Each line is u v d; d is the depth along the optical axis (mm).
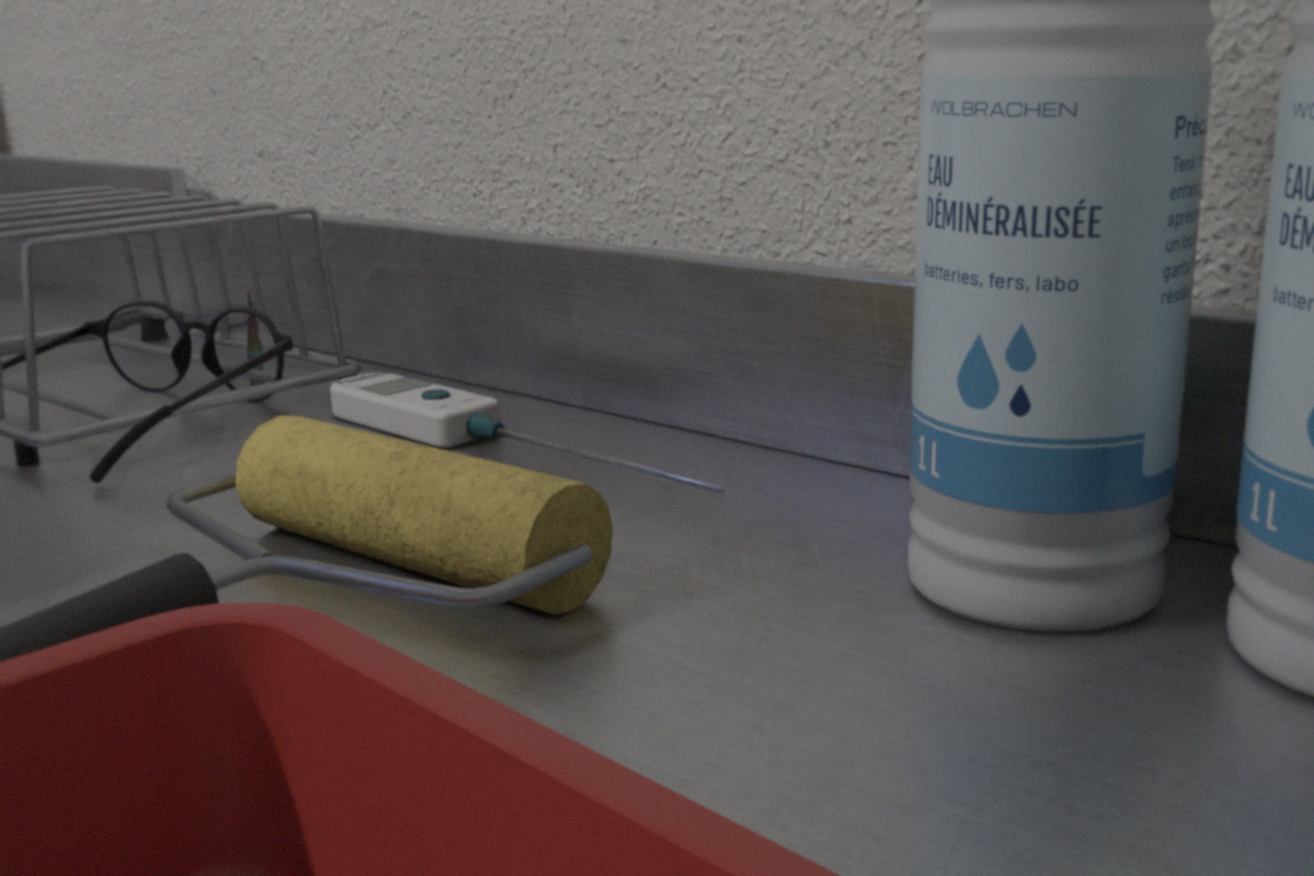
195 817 277
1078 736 342
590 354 649
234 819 279
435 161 742
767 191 600
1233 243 473
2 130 1078
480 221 729
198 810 277
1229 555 458
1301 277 339
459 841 234
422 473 438
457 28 707
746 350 585
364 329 764
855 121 562
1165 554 425
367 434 476
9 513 527
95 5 941
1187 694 362
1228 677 372
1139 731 344
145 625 272
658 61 624
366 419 632
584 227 679
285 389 669
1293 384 346
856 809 312
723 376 597
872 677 376
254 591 445
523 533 404
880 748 338
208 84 871
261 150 849
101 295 972
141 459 594
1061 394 378
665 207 641
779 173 593
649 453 587
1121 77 354
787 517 504
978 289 381
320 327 792
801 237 593
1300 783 318
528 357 679
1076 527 389
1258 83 456
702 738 345
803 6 566
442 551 426
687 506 518
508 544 407
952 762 331
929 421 407
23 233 603
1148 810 309
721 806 314
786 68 579
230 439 622
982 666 381
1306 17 331
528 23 672
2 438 632
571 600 424
